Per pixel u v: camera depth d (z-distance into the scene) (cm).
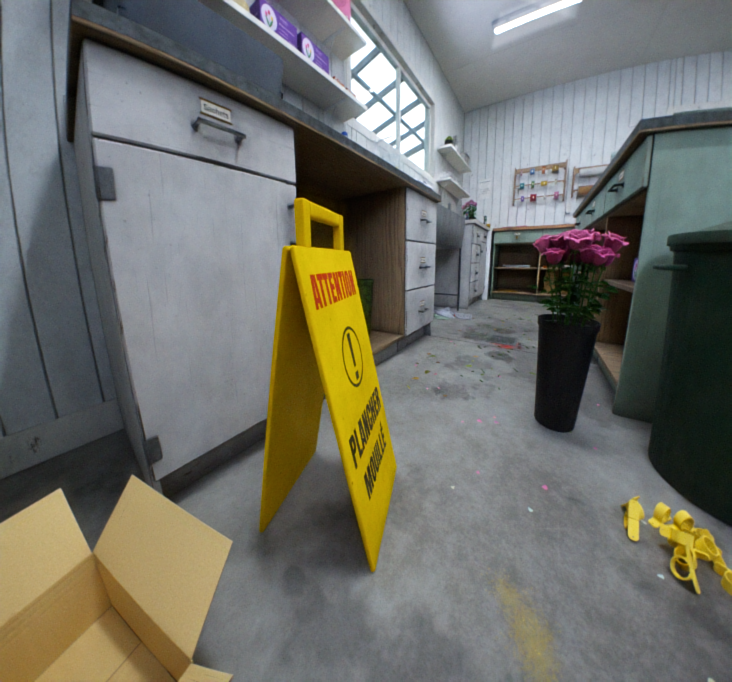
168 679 33.1
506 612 41.7
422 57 272.7
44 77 63.9
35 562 32.4
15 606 28.3
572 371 81.1
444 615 42.0
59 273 73.7
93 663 33.0
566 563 48.2
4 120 58.3
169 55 47.6
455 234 263.6
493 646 37.7
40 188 67.4
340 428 45.0
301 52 120.2
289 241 82.0
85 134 45.8
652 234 80.8
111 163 44.4
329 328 47.3
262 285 75.4
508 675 34.4
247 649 37.7
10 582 29.0
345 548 53.3
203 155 58.2
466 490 66.6
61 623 33.4
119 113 44.3
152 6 53.5
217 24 66.0
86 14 36.0
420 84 275.1
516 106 374.2
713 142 67.3
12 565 30.1
